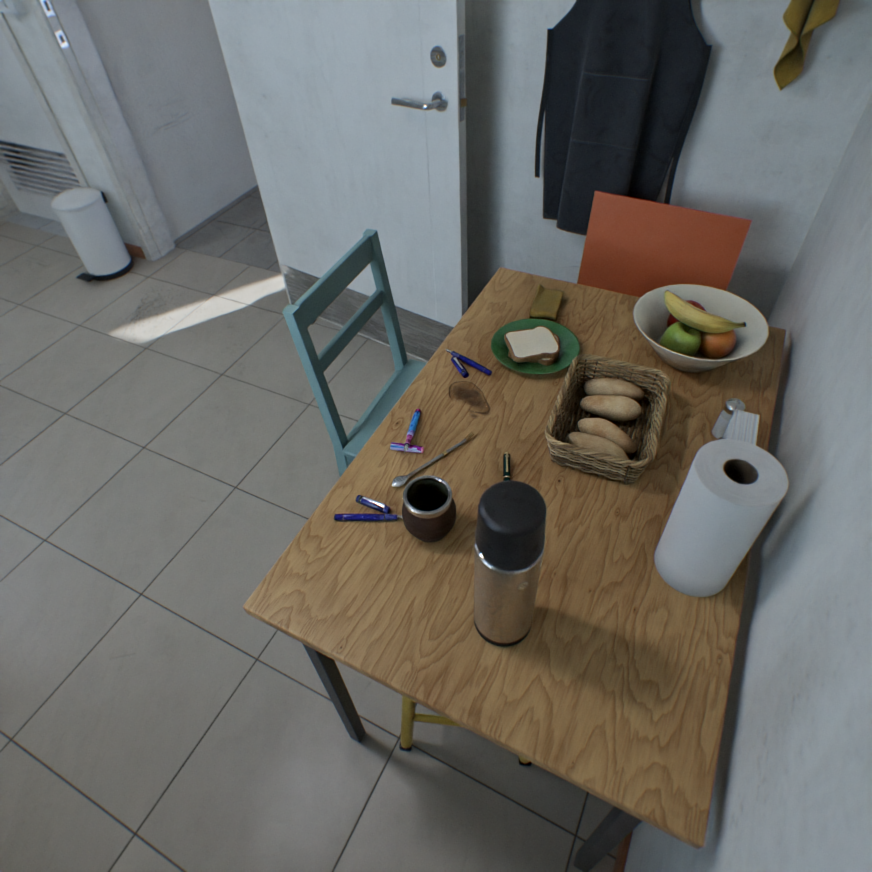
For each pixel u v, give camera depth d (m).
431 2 1.475
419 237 2.008
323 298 1.345
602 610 0.866
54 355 2.633
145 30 2.793
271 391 2.372
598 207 1.648
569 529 0.966
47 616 1.743
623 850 1.221
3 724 1.538
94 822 1.372
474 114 1.824
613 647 0.827
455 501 1.019
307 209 2.256
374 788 1.383
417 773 1.398
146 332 2.709
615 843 0.978
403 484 1.044
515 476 1.048
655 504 0.988
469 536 0.969
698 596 0.868
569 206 1.779
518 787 1.365
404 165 1.851
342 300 2.493
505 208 1.995
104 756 1.468
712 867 0.687
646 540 0.942
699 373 1.201
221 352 2.567
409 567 0.936
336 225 2.217
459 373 1.246
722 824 0.699
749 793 0.644
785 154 1.516
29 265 3.216
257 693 1.551
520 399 1.181
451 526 0.938
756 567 0.943
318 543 0.978
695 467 0.749
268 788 1.396
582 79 1.542
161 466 2.129
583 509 0.991
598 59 1.493
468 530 0.977
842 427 0.743
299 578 0.935
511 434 1.118
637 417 1.094
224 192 3.525
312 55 1.790
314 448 2.142
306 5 1.692
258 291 2.883
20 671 1.633
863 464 0.631
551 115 1.686
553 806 1.334
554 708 0.777
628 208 1.608
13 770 1.461
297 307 1.260
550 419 1.037
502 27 1.622
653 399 1.133
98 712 1.542
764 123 1.492
